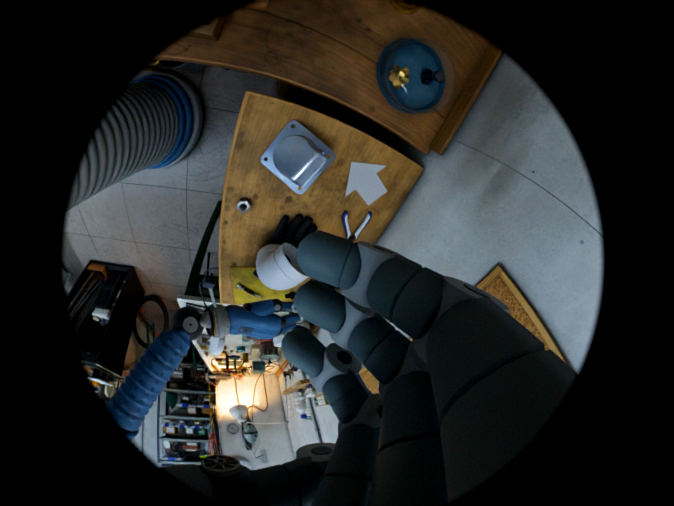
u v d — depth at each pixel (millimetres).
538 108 164
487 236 308
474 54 219
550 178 179
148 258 1295
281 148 315
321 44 207
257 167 354
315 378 97
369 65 253
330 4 144
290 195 427
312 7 145
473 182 335
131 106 295
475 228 334
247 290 612
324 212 488
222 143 933
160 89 421
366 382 558
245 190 383
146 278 1436
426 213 461
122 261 1183
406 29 189
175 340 284
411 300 57
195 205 1162
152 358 234
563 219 166
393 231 571
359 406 74
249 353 1141
